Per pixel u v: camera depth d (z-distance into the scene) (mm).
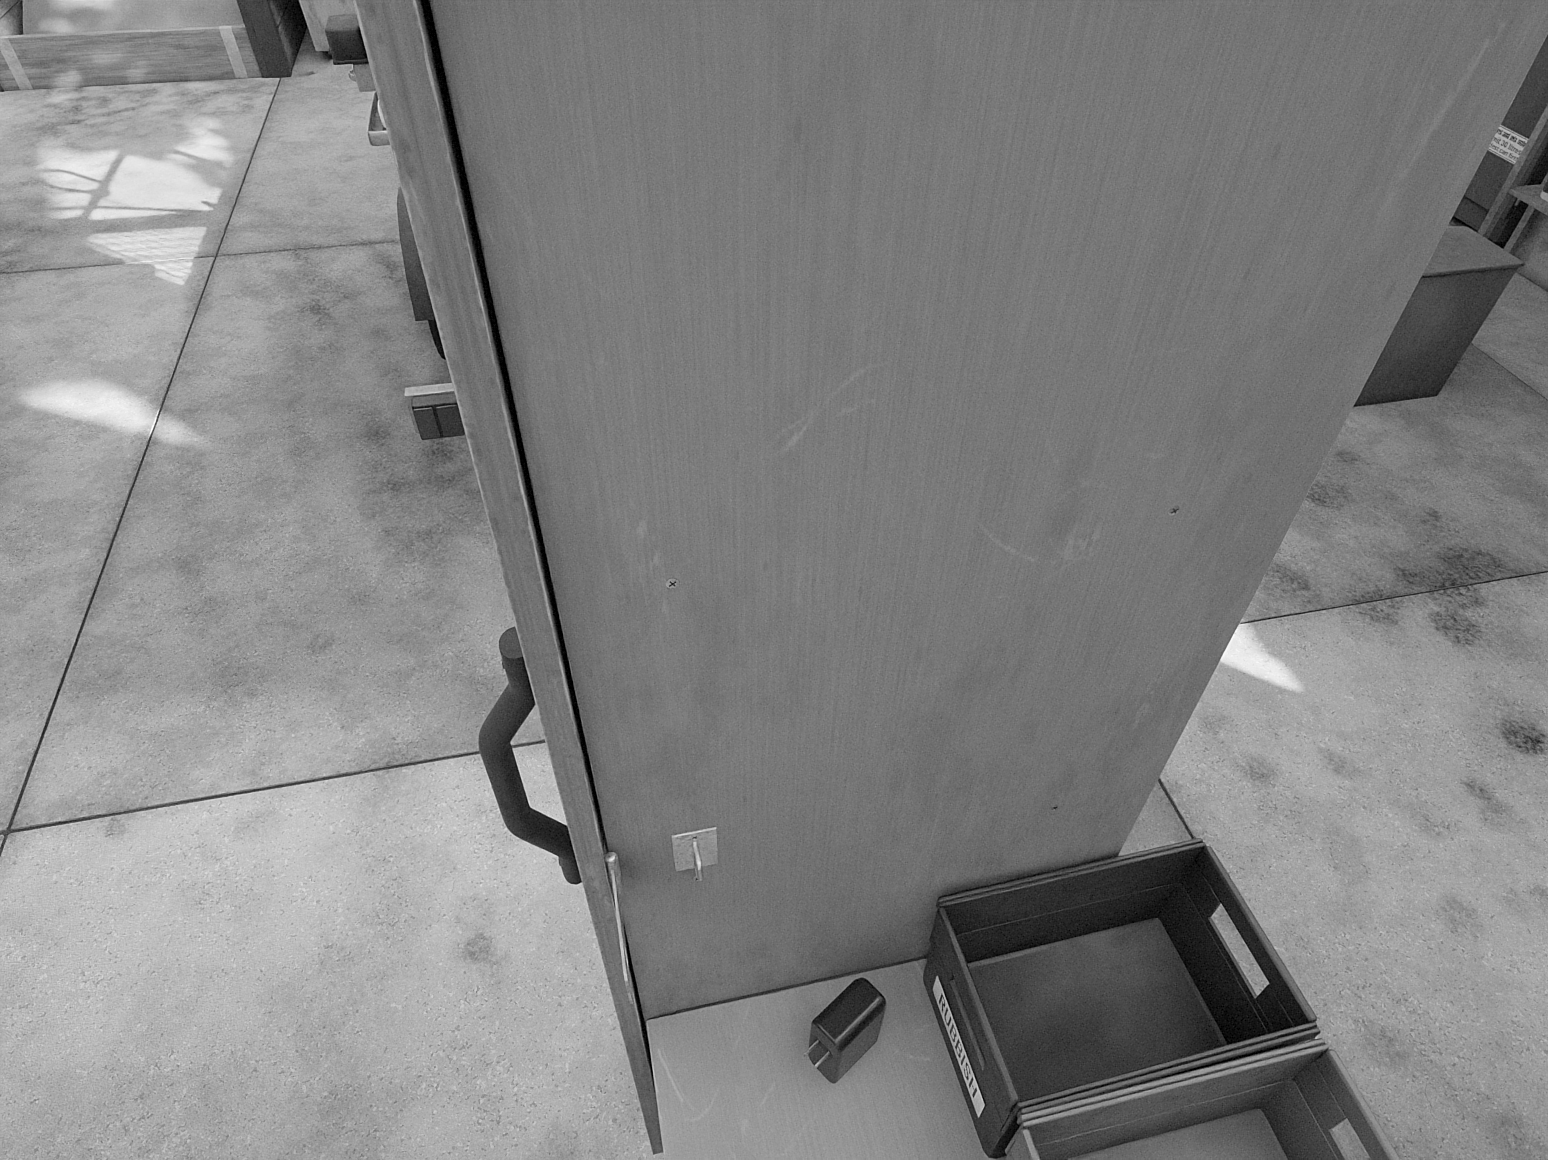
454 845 1917
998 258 415
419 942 1778
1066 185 398
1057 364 462
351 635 2296
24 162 4117
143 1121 1562
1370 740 2140
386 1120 1571
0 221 3736
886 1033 879
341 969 1741
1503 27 392
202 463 2733
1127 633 631
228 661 2233
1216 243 434
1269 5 365
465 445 2815
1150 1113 758
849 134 363
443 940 1782
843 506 496
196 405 2925
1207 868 859
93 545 2492
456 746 2081
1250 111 393
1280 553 2560
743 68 339
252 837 1920
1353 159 420
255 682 2192
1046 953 929
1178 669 675
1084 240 418
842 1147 813
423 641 2287
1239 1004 844
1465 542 2605
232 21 5100
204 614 2333
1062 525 543
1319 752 2115
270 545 2505
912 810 730
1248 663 2290
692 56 332
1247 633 2357
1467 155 431
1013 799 754
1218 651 671
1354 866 1924
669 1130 820
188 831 1927
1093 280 433
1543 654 2329
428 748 2076
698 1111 831
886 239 397
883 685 611
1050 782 748
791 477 474
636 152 350
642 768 616
